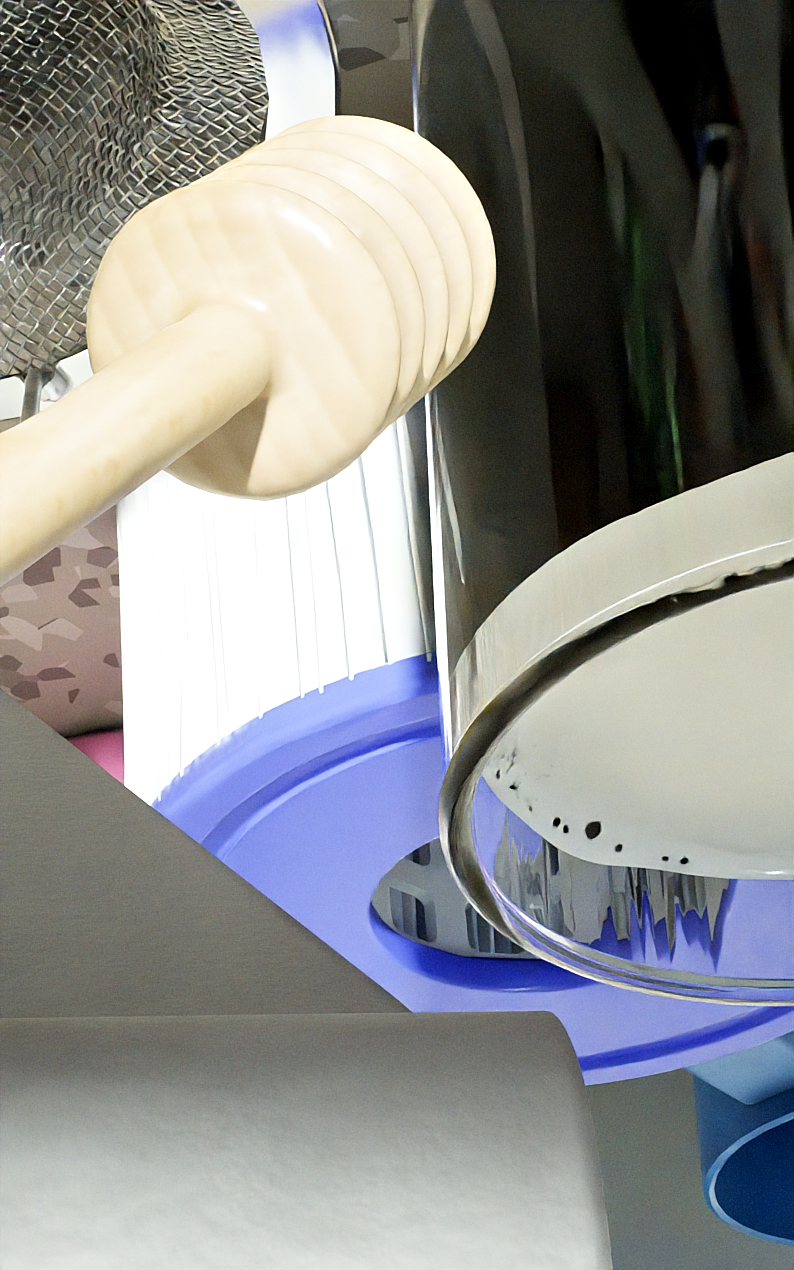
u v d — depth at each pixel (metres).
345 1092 0.075
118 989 0.099
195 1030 0.078
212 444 0.191
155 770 0.373
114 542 0.448
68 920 0.105
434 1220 0.073
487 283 0.208
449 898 0.409
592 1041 0.415
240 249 0.187
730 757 0.270
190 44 0.340
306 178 0.192
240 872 0.371
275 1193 0.073
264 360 0.185
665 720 0.264
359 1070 0.076
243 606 0.367
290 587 0.366
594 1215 0.073
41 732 0.129
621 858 0.278
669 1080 0.591
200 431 0.176
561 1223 0.073
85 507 0.161
